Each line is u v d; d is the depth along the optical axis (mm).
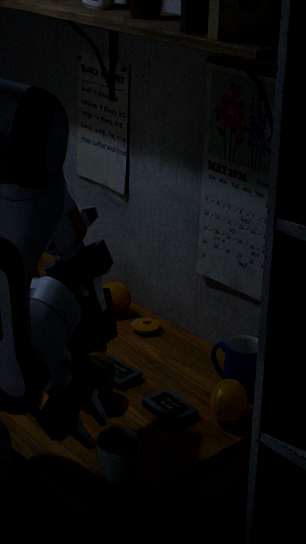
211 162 1942
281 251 1445
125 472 1534
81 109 2277
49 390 1466
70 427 1472
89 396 1524
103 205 2292
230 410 1713
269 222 1422
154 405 1772
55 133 1016
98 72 2195
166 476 1588
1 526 1446
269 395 1525
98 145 2250
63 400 1471
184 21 1677
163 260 2146
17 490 1733
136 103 2113
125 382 1857
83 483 1560
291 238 1456
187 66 1956
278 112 1364
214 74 1885
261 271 1886
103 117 2213
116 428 1587
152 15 1843
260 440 1537
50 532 1670
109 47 2142
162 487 1573
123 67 2117
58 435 1466
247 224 1892
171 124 2032
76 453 1642
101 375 1761
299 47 1347
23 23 2417
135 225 2204
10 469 1748
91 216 1692
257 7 1662
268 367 1502
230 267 1955
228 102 1869
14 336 1259
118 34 2117
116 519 1507
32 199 1170
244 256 1917
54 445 1663
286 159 1394
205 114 1928
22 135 995
